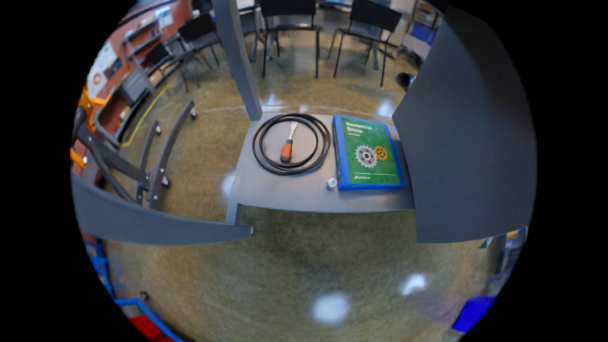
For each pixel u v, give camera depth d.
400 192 0.419
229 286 0.396
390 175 0.412
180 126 0.669
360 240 0.518
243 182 0.429
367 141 0.463
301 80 1.019
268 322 0.317
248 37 2.189
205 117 0.839
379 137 0.481
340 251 0.499
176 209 0.535
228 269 0.438
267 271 0.453
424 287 0.339
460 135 0.154
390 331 0.222
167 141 0.568
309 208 0.399
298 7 0.486
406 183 0.434
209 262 0.438
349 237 0.526
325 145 0.482
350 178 0.392
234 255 0.473
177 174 0.630
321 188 0.427
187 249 0.447
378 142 0.469
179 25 1.139
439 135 0.224
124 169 0.268
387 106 0.919
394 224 0.541
